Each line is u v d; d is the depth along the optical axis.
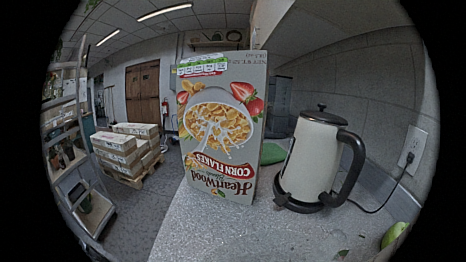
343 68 0.370
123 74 2.387
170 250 0.110
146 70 2.480
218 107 0.207
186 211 0.210
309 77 0.658
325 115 0.200
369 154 0.250
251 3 1.375
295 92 0.859
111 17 0.656
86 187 0.459
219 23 2.117
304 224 0.180
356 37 0.244
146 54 2.334
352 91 0.339
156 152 1.607
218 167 0.241
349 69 0.336
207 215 0.211
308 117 0.220
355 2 0.094
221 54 0.182
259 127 0.194
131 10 0.838
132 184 1.023
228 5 1.451
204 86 0.205
